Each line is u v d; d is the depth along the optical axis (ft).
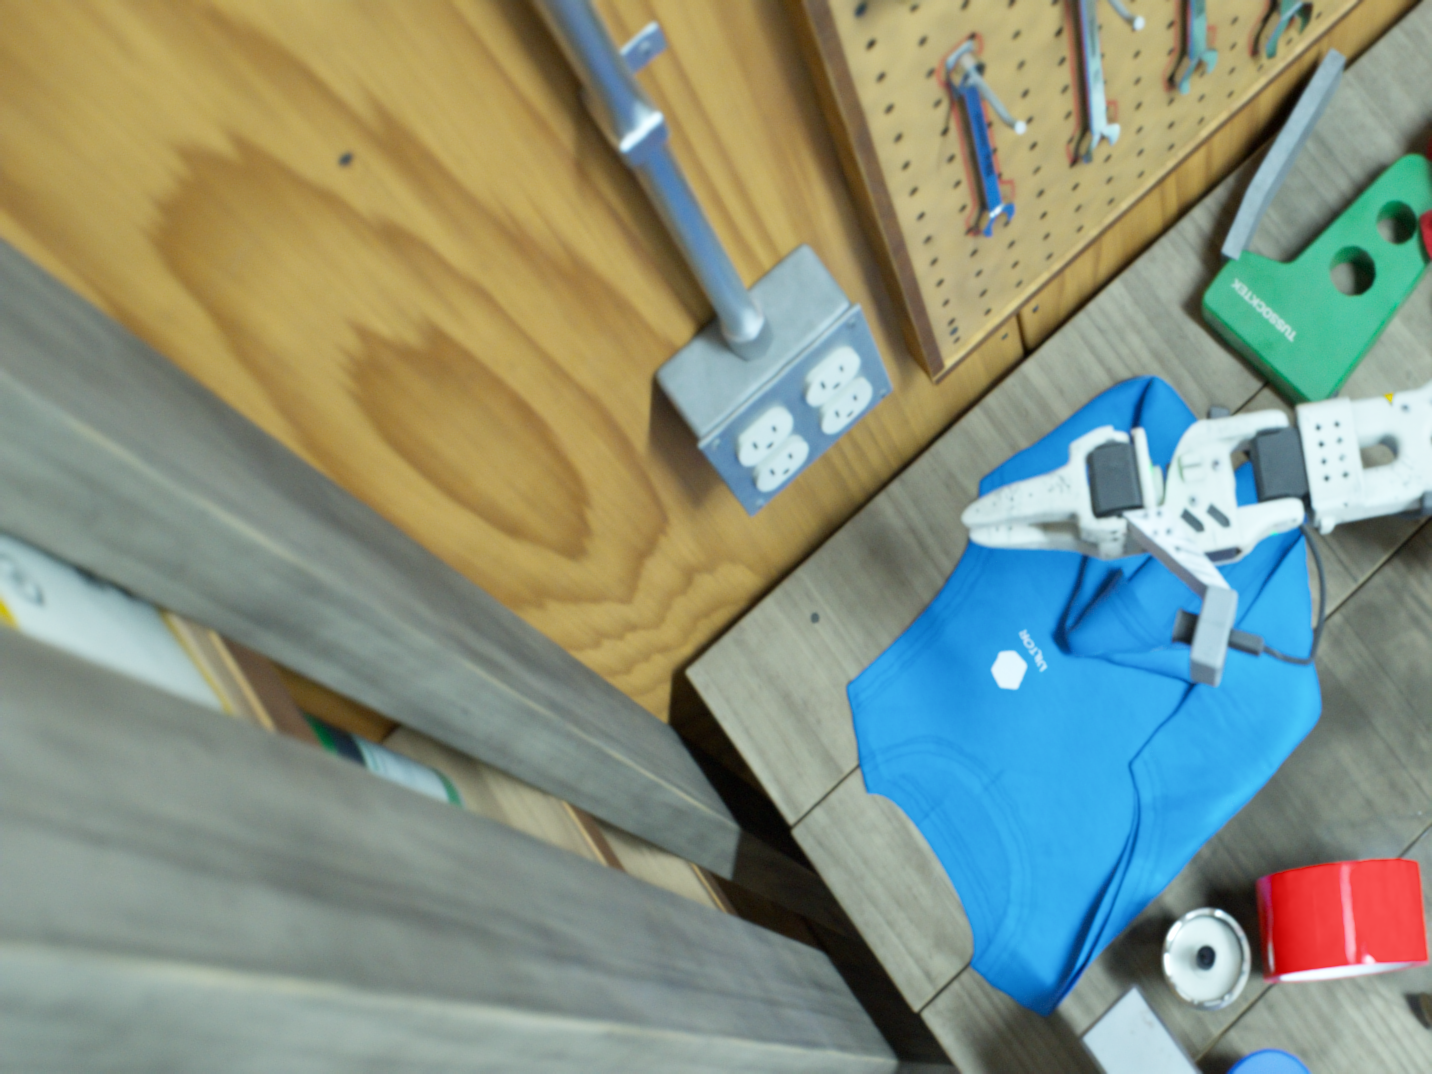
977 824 3.712
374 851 1.567
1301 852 3.704
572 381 2.713
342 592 2.096
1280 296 3.838
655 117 2.209
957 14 2.588
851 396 3.069
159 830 1.183
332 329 2.213
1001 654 3.778
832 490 3.779
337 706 2.907
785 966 3.307
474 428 2.610
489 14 2.015
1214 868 3.700
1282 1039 3.632
